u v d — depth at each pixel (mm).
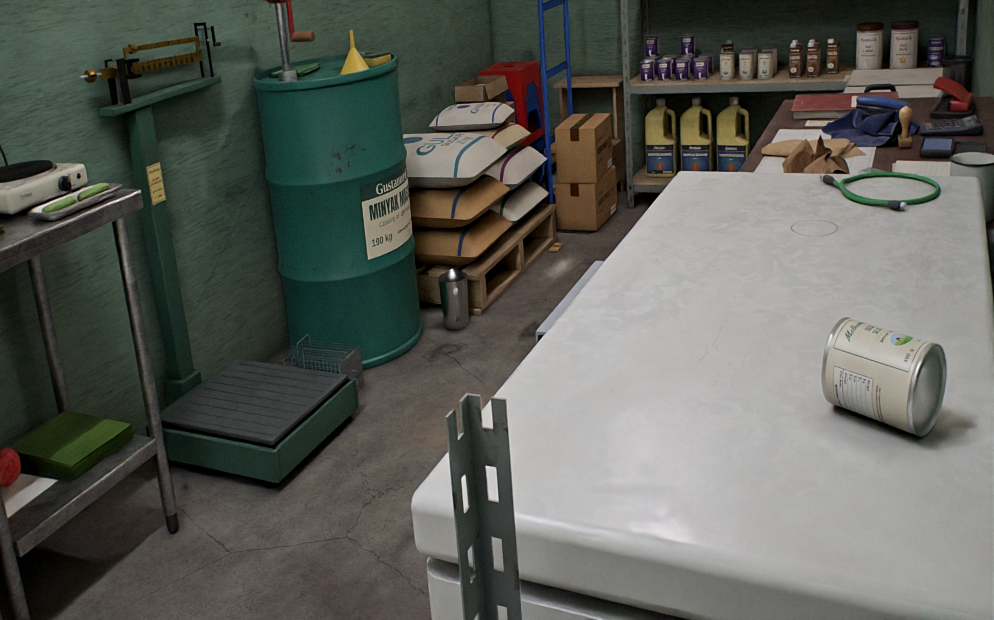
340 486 2815
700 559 792
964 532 776
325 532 2611
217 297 3444
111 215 2382
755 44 4798
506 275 4184
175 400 3188
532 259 4341
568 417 1020
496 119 4255
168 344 3153
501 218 4131
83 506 2381
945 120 2377
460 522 713
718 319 1202
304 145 3309
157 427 2601
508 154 4314
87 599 2461
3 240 2166
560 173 4650
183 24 3227
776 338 1135
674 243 1472
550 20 5270
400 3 4521
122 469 2493
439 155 3843
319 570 2460
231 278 3509
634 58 5106
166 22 3156
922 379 893
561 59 5301
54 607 2446
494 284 4102
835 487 851
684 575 799
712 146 4799
